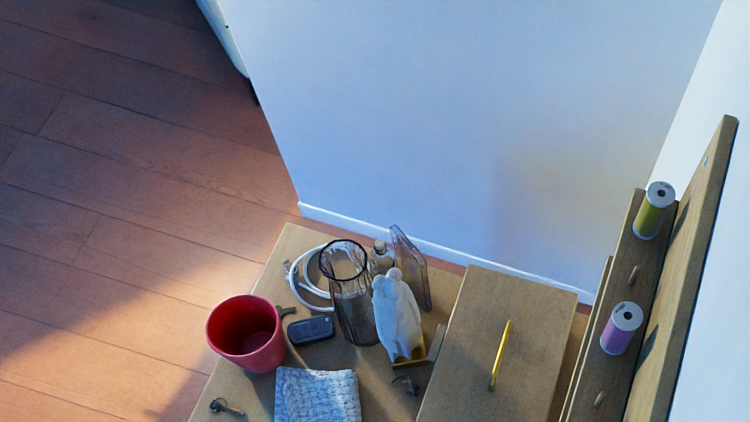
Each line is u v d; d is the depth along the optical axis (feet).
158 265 6.075
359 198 5.801
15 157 6.311
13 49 6.697
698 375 1.275
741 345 1.046
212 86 6.746
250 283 6.091
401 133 4.807
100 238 6.115
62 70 6.664
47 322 5.821
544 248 5.660
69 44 6.771
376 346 3.392
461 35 3.828
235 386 3.267
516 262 6.015
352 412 3.207
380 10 3.835
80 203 6.212
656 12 3.332
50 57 6.702
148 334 5.859
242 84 6.783
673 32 3.407
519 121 4.335
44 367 5.692
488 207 5.344
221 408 3.136
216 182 6.397
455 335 3.003
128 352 5.793
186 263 6.104
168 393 5.706
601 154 4.392
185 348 5.845
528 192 5.006
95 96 6.598
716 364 1.164
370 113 4.705
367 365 3.356
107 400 5.645
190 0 7.073
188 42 6.896
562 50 3.715
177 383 5.740
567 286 6.117
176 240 6.169
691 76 3.620
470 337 3.006
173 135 6.526
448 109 4.429
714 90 2.415
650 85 3.757
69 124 6.473
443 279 3.543
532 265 5.980
